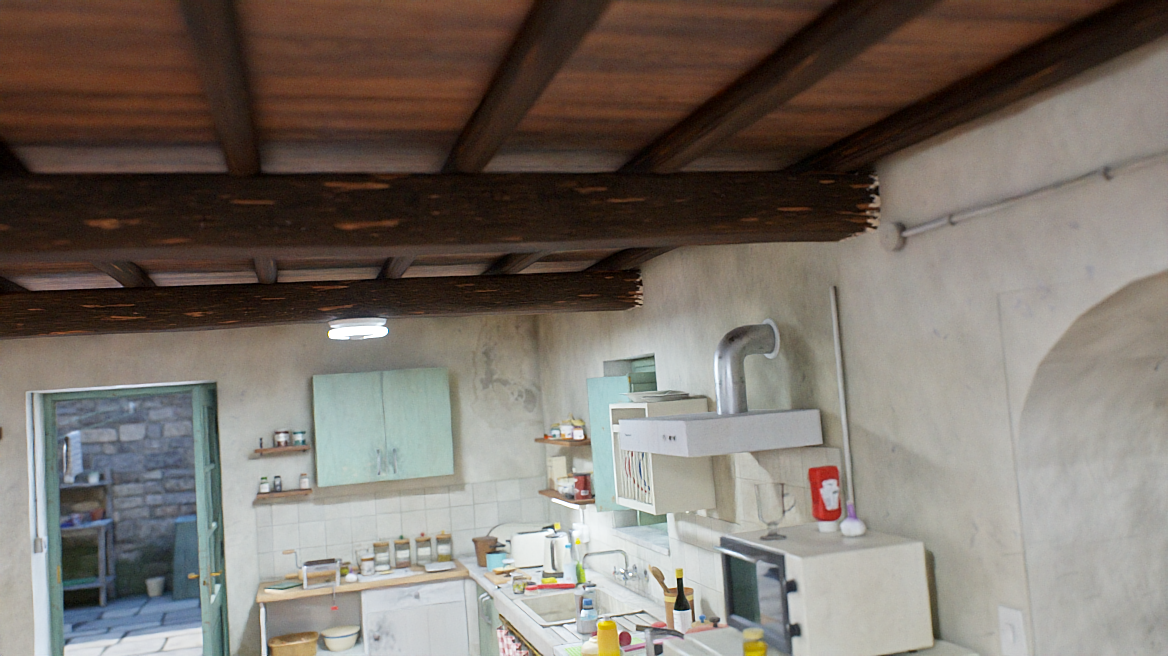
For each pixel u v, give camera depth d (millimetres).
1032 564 2119
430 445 5680
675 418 3013
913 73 1981
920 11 1443
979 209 2172
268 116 1943
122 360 5510
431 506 5936
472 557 5953
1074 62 1764
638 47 1712
